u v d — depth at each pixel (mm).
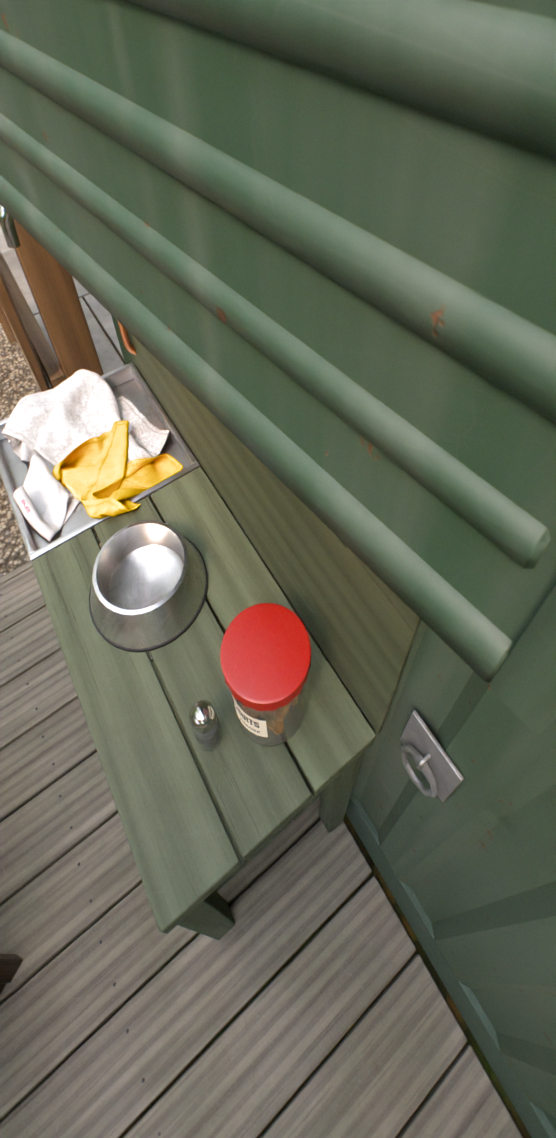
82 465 952
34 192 441
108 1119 830
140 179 285
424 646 496
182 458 983
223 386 317
